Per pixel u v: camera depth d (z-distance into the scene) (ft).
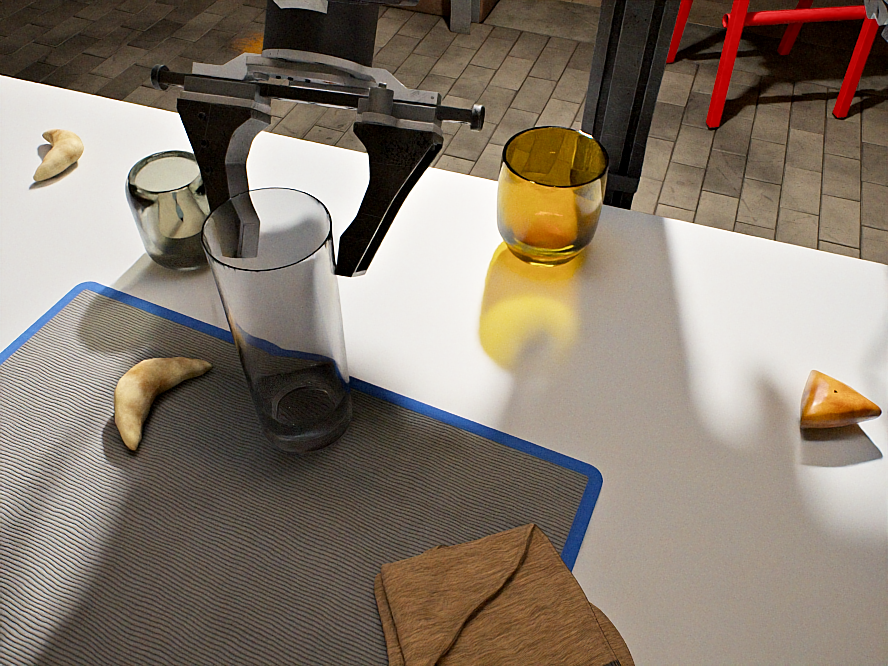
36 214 2.042
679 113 7.376
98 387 1.635
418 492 1.470
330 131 7.109
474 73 7.859
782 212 6.357
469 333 1.766
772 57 8.151
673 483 1.501
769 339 1.764
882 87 7.751
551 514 1.441
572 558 1.381
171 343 1.723
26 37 8.270
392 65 7.978
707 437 1.576
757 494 1.486
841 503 1.475
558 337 1.761
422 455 1.527
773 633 1.303
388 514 1.438
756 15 6.658
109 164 2.199
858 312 1.826
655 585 1.359
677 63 8.045
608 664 1.239
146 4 8.844
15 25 8.462
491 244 1.979
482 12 8.564
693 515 1.454
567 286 1.876
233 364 1.683
